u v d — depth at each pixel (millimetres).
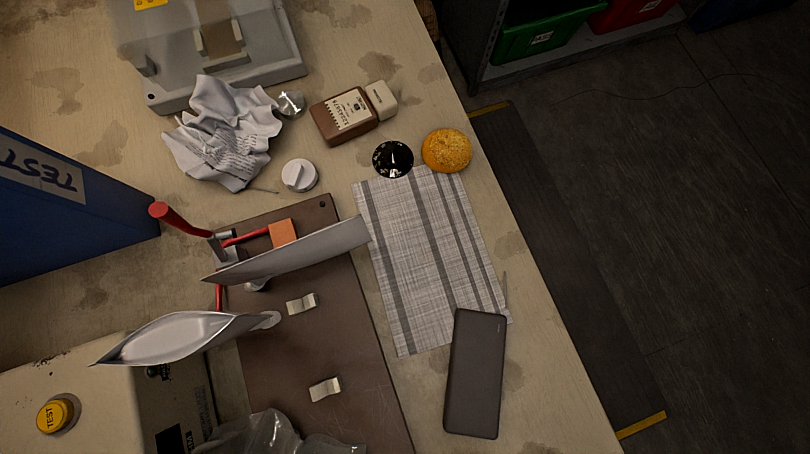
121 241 429
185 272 442
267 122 489
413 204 474
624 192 1467
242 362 398
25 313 423
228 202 469
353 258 453
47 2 550
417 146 500
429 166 476
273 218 446
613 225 1426
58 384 291
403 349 423
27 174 297
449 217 471
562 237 1392
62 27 538
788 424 1241
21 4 547
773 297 1364
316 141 497
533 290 449
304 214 449
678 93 1612
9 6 545
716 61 1668
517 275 453
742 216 1454
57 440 280
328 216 449
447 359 423
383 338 427
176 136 476
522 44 1413
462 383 400
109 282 436
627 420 1216
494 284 448
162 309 429
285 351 403
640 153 1520
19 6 546
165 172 478
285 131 500
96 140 488
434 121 512
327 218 448
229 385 408
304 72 518
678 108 1589
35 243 366
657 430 1223
